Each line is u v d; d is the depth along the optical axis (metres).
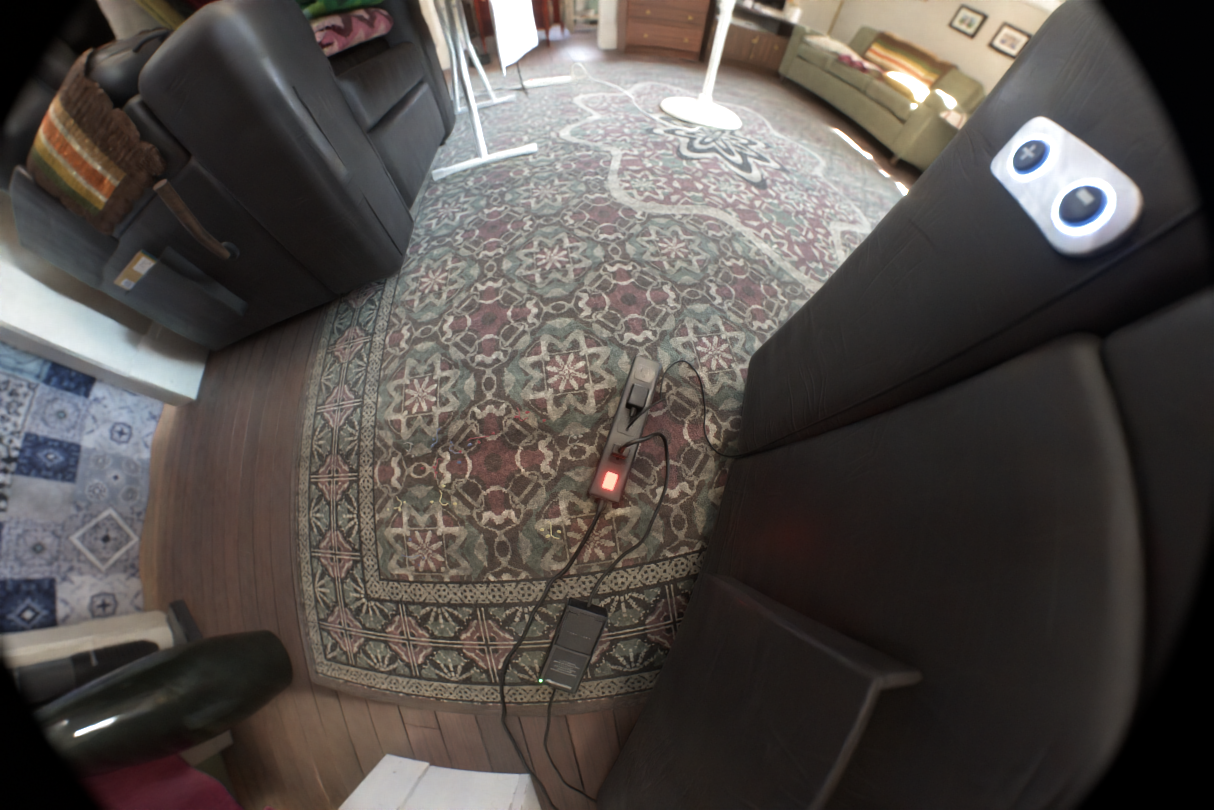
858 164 0.970
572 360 0.528
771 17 1.127
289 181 0.259
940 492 0.091
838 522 0.164
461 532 0.426
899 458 0.128
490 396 0.505
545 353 0.533
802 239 0.670
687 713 0.155
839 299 0.233
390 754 0.254
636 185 0.721
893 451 0.135
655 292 0.582
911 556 0.094
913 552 0.094
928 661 0.054
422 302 0.579
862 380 0.183
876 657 0.075
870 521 0.134
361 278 0.511
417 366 0.526
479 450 0.473
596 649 0.363
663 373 0.520
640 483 0.456
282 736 0.214
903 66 0.751
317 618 0.344
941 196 0.100
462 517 0.434
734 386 0.512
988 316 0.075
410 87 0.469
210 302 0.332
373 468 0.456
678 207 0.688
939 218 0.105
